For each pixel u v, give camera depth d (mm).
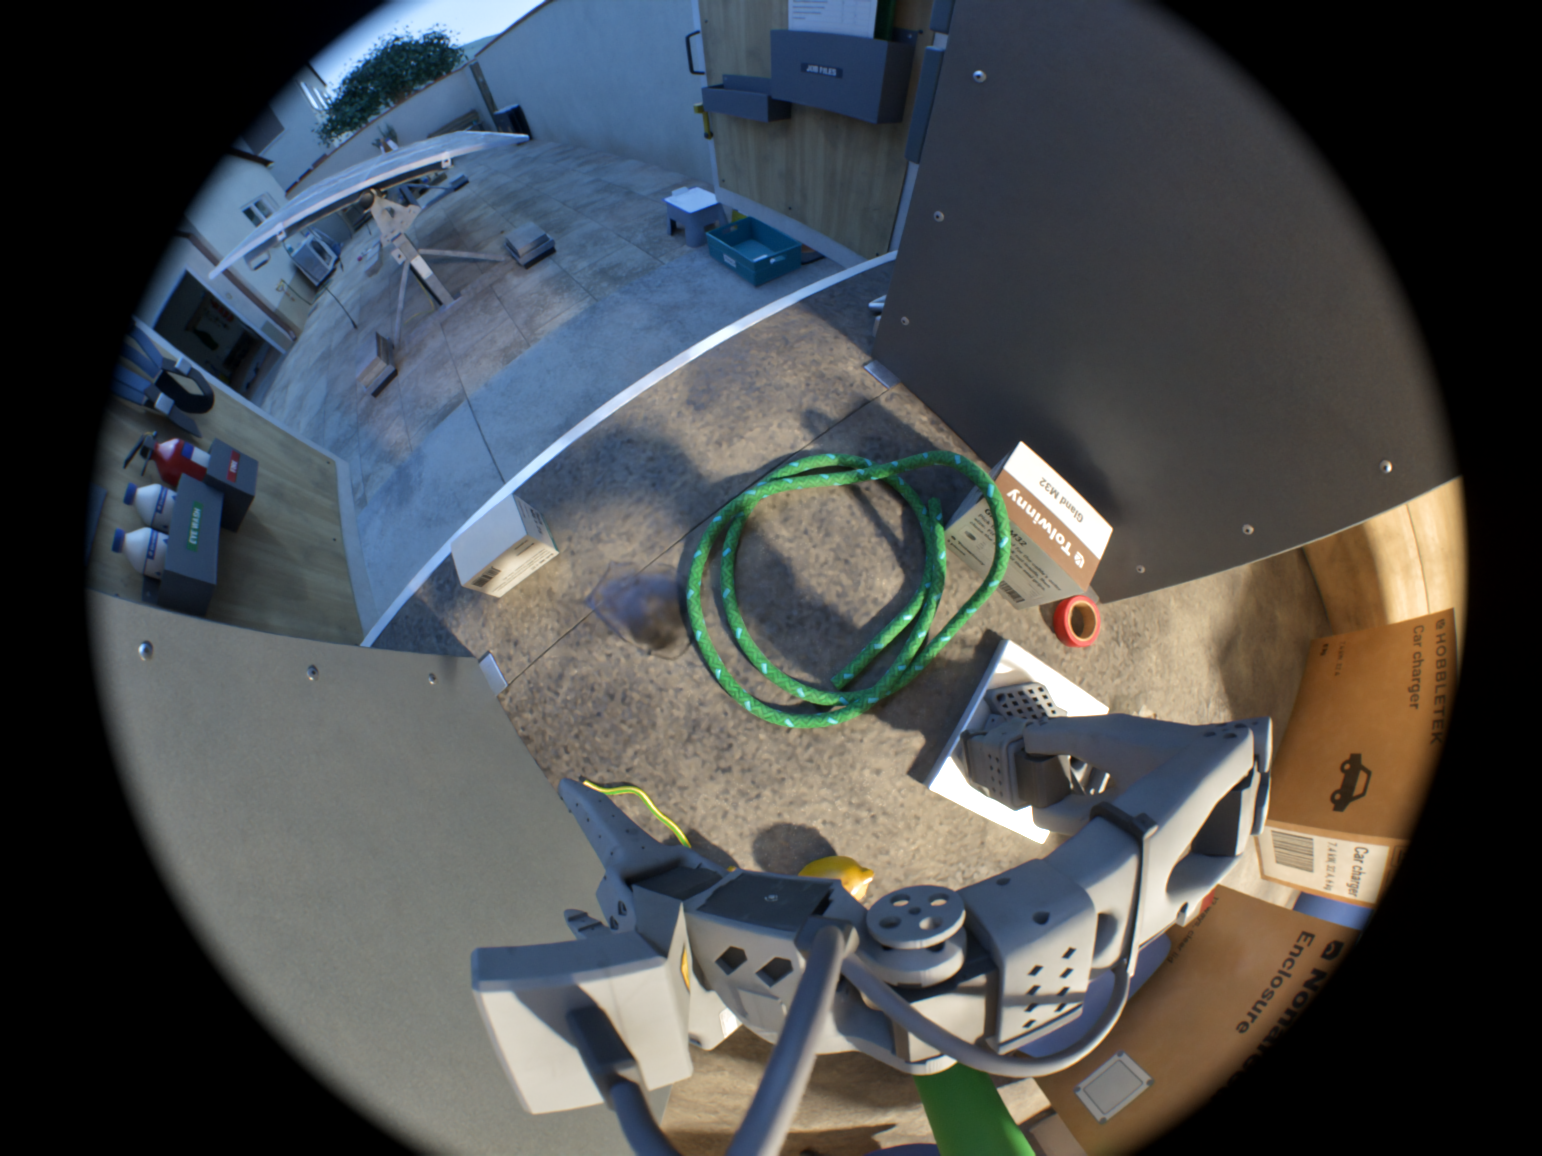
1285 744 258
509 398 1433
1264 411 104
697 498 369
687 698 326
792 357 409
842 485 370
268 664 101
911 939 59
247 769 59
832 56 303
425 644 335
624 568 353
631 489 372
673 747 316
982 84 97
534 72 1459
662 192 1866
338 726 135
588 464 380
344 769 122
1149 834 61
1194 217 74
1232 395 120
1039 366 243
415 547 1275
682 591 347
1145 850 61
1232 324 95
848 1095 192
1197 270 94
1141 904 55
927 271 261
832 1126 167
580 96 1620
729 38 370
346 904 68
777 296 1532
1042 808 172
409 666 231
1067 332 202
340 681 155
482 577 302
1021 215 162
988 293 233
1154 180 77
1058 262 168
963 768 292
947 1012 50
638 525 363
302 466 541
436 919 108
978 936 65
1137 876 60
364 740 149
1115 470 240
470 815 193
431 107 2005
